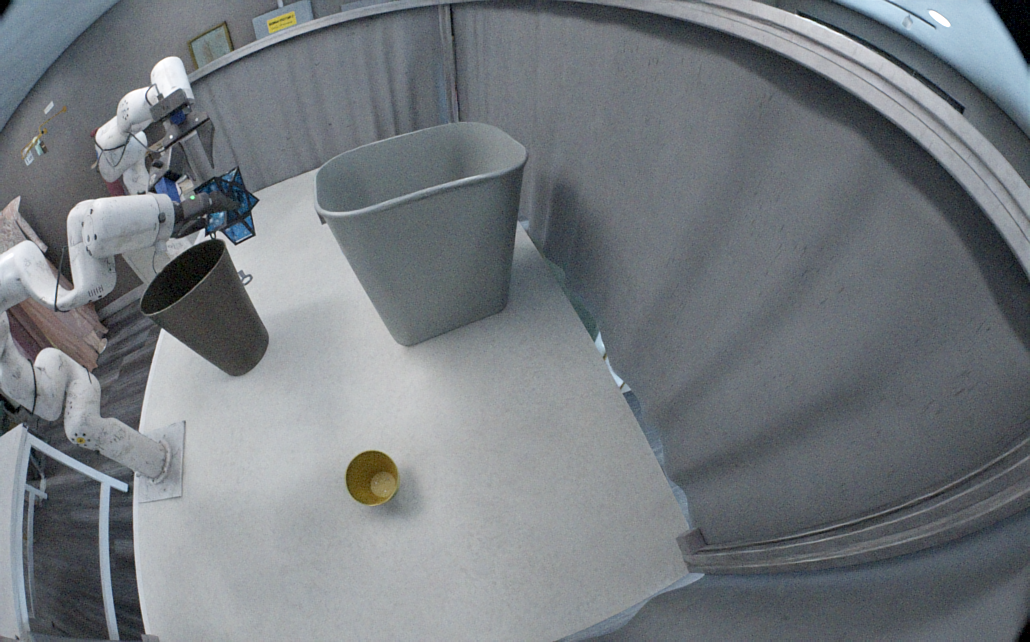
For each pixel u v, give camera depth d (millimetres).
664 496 561
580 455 615
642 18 289
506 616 453
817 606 158
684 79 291
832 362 228
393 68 1076
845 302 205
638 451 614
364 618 438
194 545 462
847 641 86
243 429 629
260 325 716
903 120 72
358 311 813
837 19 909
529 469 602
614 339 684
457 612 456
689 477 522
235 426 631
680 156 352
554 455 616
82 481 1081
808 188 208
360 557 503
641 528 530
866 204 155
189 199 330
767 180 260
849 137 142
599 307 754
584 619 444
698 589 403
